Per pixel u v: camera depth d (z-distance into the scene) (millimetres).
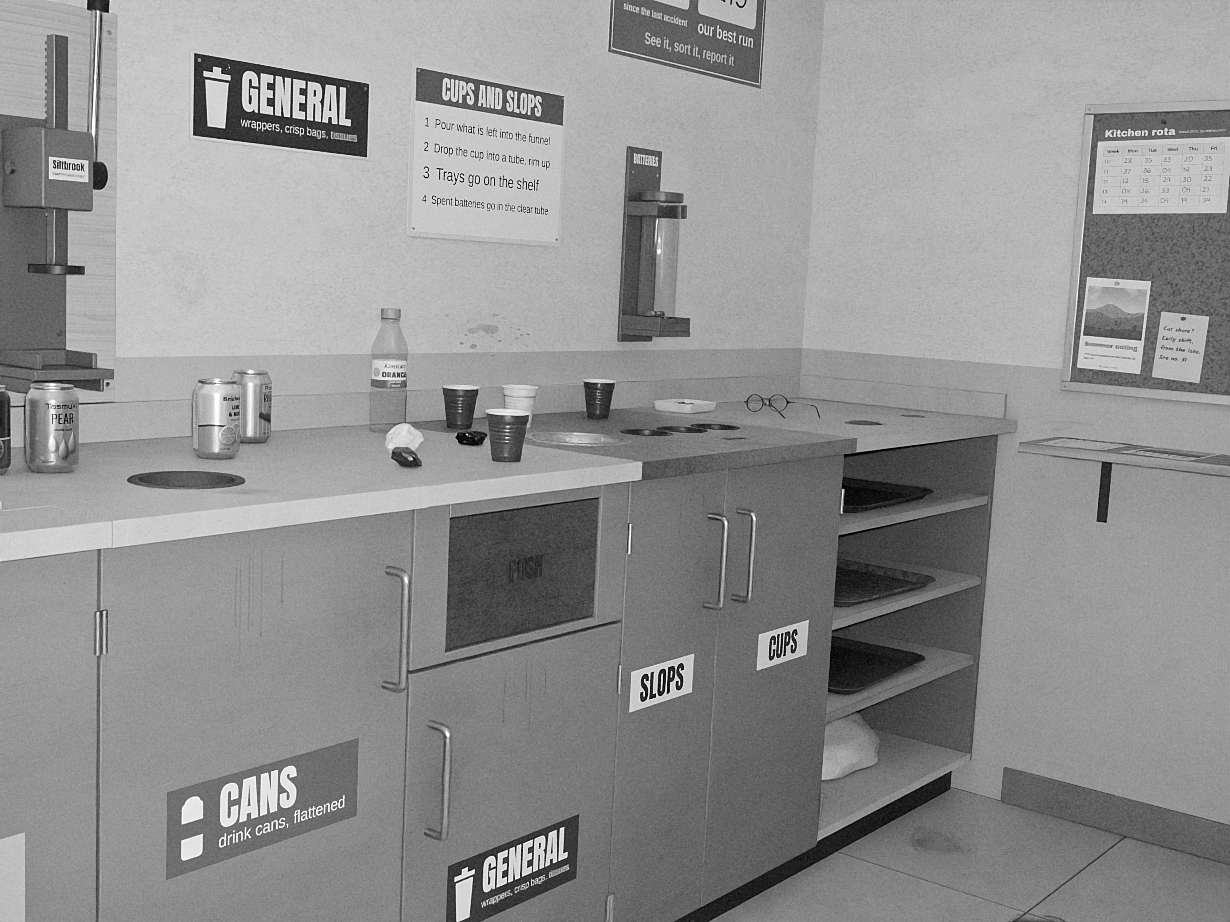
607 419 3021
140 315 2314
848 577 3462
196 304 2393
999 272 3535
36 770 1598
